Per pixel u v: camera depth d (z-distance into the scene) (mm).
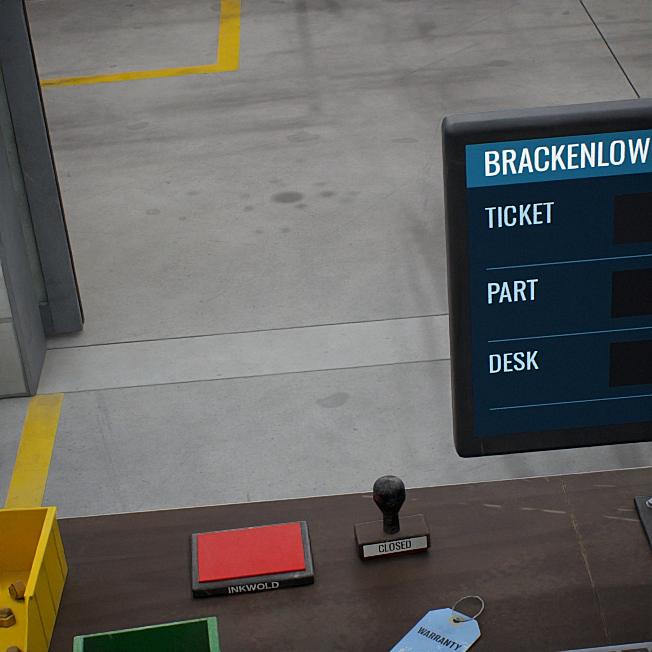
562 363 1144
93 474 2973
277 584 1280
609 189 1066
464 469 2892
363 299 3502
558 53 4800
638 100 1051
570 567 1278
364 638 1221
